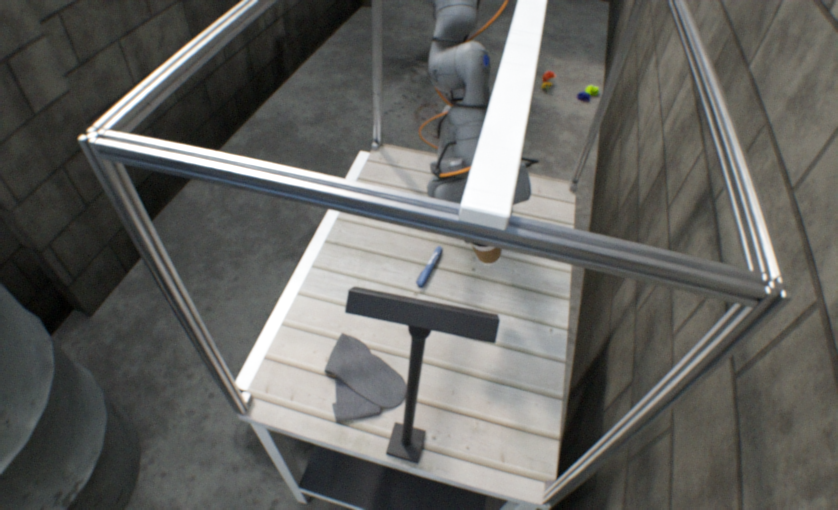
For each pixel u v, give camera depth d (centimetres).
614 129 231.8
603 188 220.0
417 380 64.4
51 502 111.4
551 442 87.1
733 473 60.0
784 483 49.0
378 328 101.7
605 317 153.7
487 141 39.2
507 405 91.6
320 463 133.6
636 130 181.8
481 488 81.7
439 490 129.9
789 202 64.8
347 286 108.6
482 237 36.1
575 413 155.5
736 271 33.2
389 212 37.4
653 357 103.0
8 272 155.2
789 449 50.2
